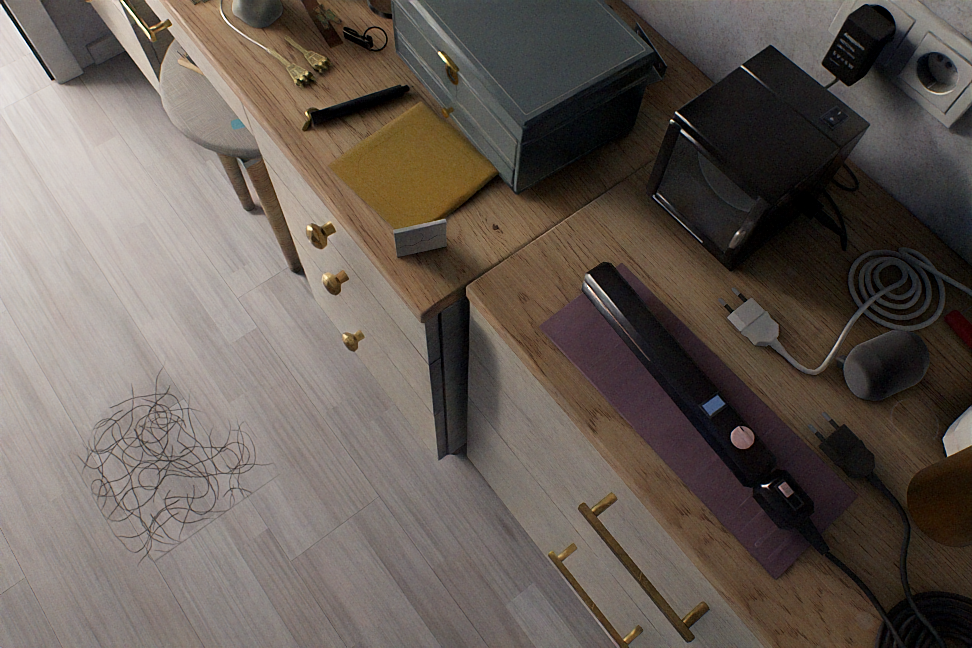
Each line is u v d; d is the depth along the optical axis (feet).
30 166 5.811
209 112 4.200
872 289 2.559
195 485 4.860
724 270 2.597
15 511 4.760
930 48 2.306
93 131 5.959
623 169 2.955
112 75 6.190
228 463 4.923
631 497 2.422
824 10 2.567
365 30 3.209
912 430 2.382
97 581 4.606
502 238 2.814
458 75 2.755
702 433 2.318
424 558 4.717
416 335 2.995
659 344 2.352
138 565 4.651
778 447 2.335
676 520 2.249
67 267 5.467
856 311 2.547
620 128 2.967
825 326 2.521
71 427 4.990
